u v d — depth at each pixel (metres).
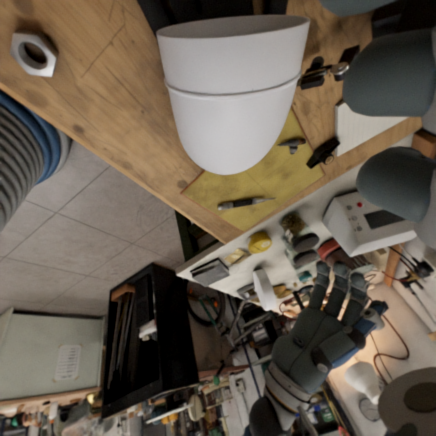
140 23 0.207
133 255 1.986
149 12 0.192
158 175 0.334
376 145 0.422
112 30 0.205
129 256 1.981
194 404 1.886
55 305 2.251
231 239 0.535
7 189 0.703
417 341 1.282
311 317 0.489
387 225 0.514
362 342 0.405
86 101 0.240
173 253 2.147
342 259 0.696
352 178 0.514
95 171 1.273
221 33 0.183
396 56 0.063
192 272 0.635
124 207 1.531
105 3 0.191
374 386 1.022
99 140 0.273
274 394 0.418
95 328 2.576
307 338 0.464
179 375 1.693
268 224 0.567
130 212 1.582
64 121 0.249
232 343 2.182
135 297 2.352
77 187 1.320
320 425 2.381
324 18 0.244
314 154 0.385
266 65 0.122
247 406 2.807
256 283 0.763
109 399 1.789
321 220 0.628
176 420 1.897
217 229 0.486
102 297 2.402
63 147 1.016
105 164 1.256
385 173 0.081
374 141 0.412
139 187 1.437
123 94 0.244
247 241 0.591
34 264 1.719
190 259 0.635
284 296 1.074
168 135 0.291
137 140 0.285
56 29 0.195
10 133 0.743
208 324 2.436
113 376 1.902
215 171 0.205
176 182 0.354
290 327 1.561
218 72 0.122
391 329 1.359
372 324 0.420
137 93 0.247
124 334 2.113
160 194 0.364
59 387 2.038
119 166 0.306
